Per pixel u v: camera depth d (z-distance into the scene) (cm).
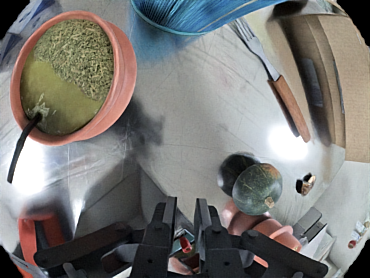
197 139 21.1
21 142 6.7
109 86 9.4
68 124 9.5
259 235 8.0
